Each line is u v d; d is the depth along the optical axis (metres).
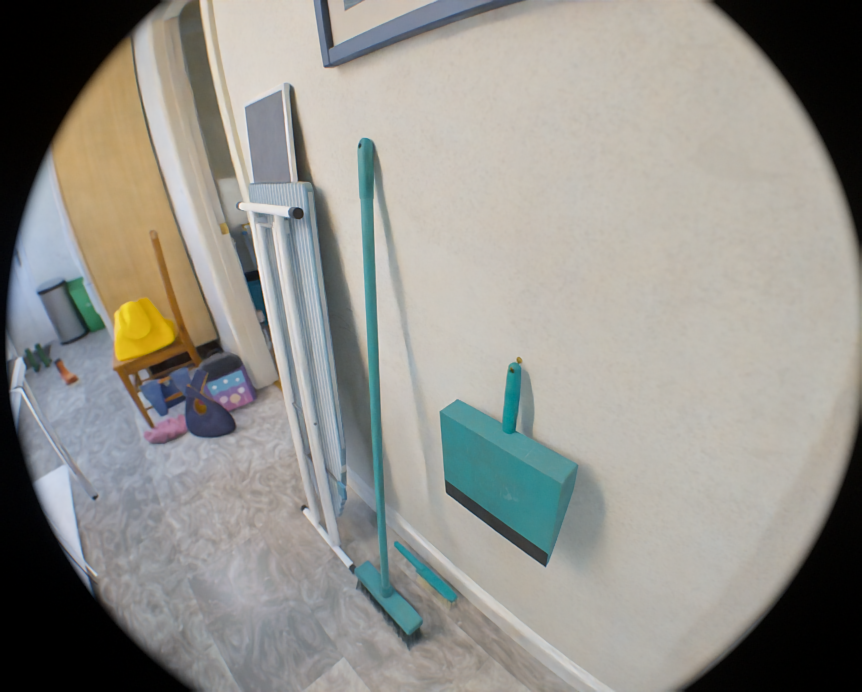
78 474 1.462
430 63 0.468
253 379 2.233
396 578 1.204
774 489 0.359
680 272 0.359
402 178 0.598
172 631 1.037
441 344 0.703
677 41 0.276
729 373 0.359
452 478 0.725
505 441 0.591
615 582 0.611
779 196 0.272
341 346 1.056
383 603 1.034
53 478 1.350
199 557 1.295
